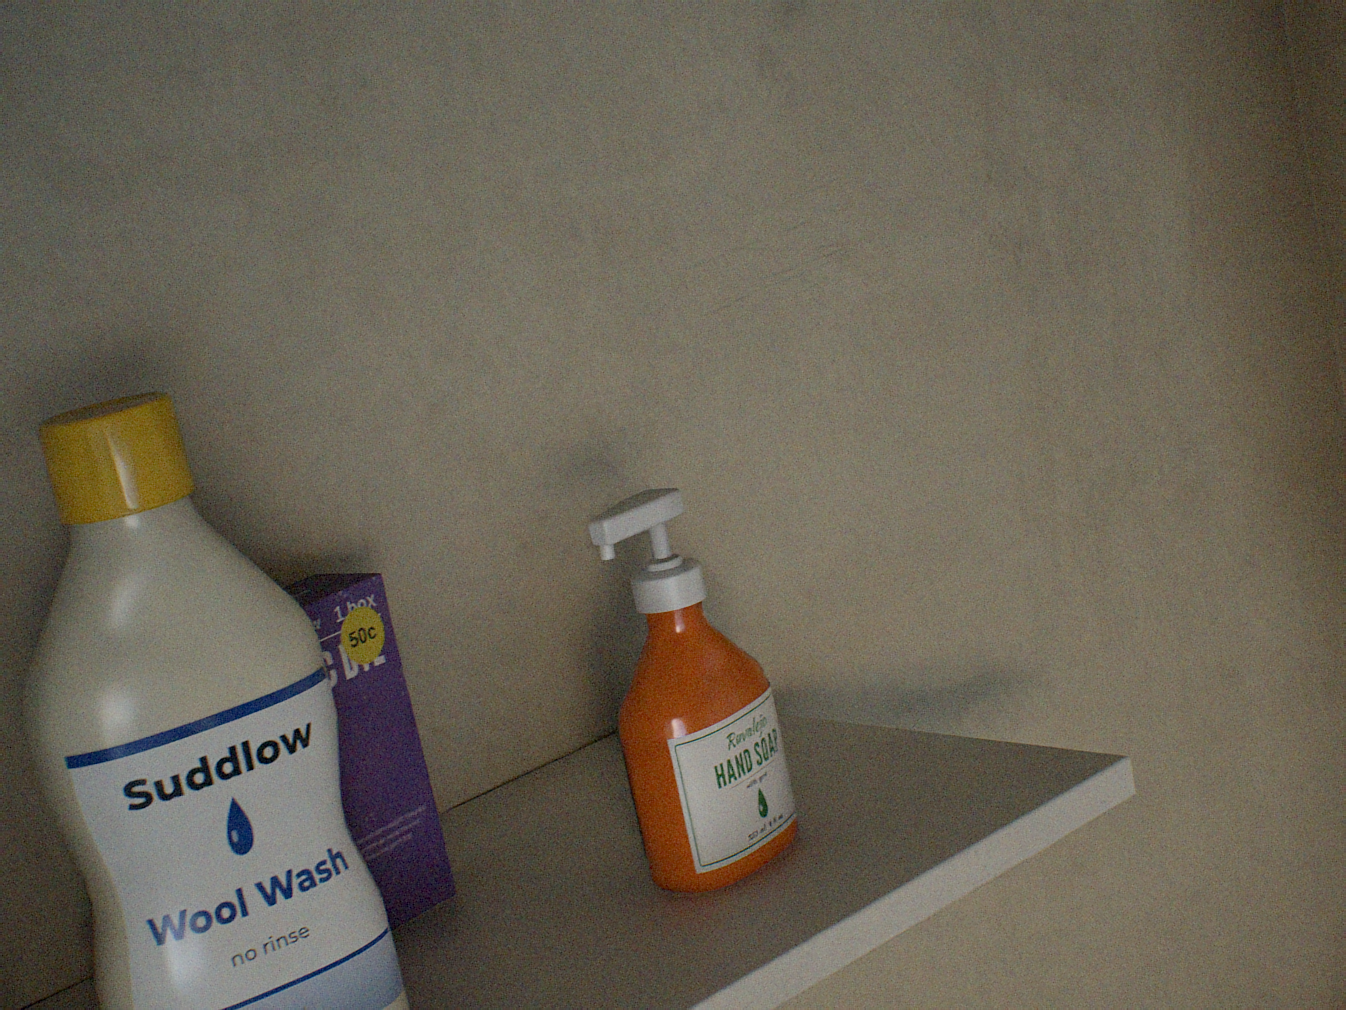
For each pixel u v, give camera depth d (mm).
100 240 1101
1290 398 1690
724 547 1350
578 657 1284
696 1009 927
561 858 1121
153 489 869
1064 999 1545
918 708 1453
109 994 889
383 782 1072
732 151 1349
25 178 1077
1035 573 1520
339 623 1055
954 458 1470
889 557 1435
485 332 1241
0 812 1074
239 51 1145
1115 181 1563
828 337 1399
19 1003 1082
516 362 1254
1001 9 1490
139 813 868
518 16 1251
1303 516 1702
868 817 1087
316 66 1173
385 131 1199
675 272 1323
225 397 1144
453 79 1225
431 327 1219
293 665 897
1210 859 1641
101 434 860
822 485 1398
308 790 904
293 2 1164
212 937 885
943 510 1464
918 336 1448
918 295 1447
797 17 1379
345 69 1184
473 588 1239
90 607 866
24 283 1077
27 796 1083
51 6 1083
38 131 1080
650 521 1022
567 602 1279
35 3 1078
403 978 1018
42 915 1088
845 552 1411
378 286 1198
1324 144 1684
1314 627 1713
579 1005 951
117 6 1104
